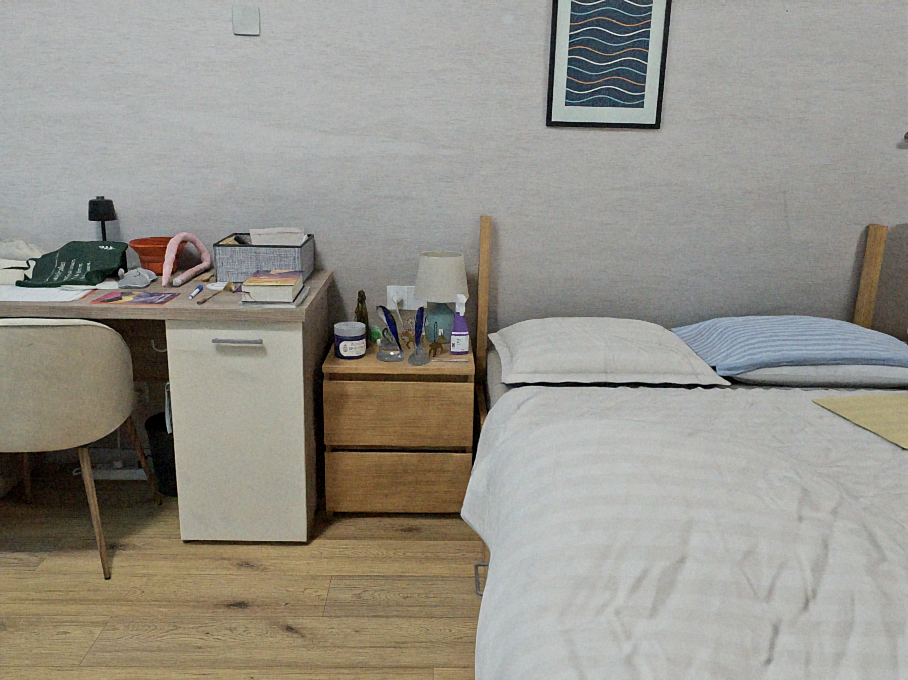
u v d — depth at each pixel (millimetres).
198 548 2405
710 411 2066
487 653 1127
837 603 1165
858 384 2385
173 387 2270
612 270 2826
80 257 2525
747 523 1266
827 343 2404
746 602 1154
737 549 1215
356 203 2737
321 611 2113
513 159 2710
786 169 2744
